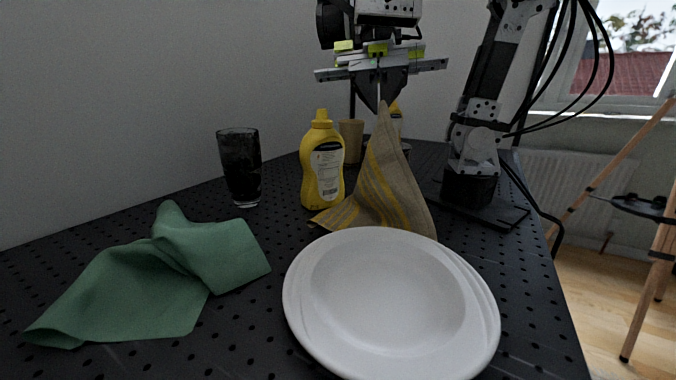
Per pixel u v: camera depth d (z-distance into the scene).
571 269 1.513
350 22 0.429
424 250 0.341
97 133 0.445
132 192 0.510
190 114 0.578
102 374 0.221
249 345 0.246
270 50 0.741
